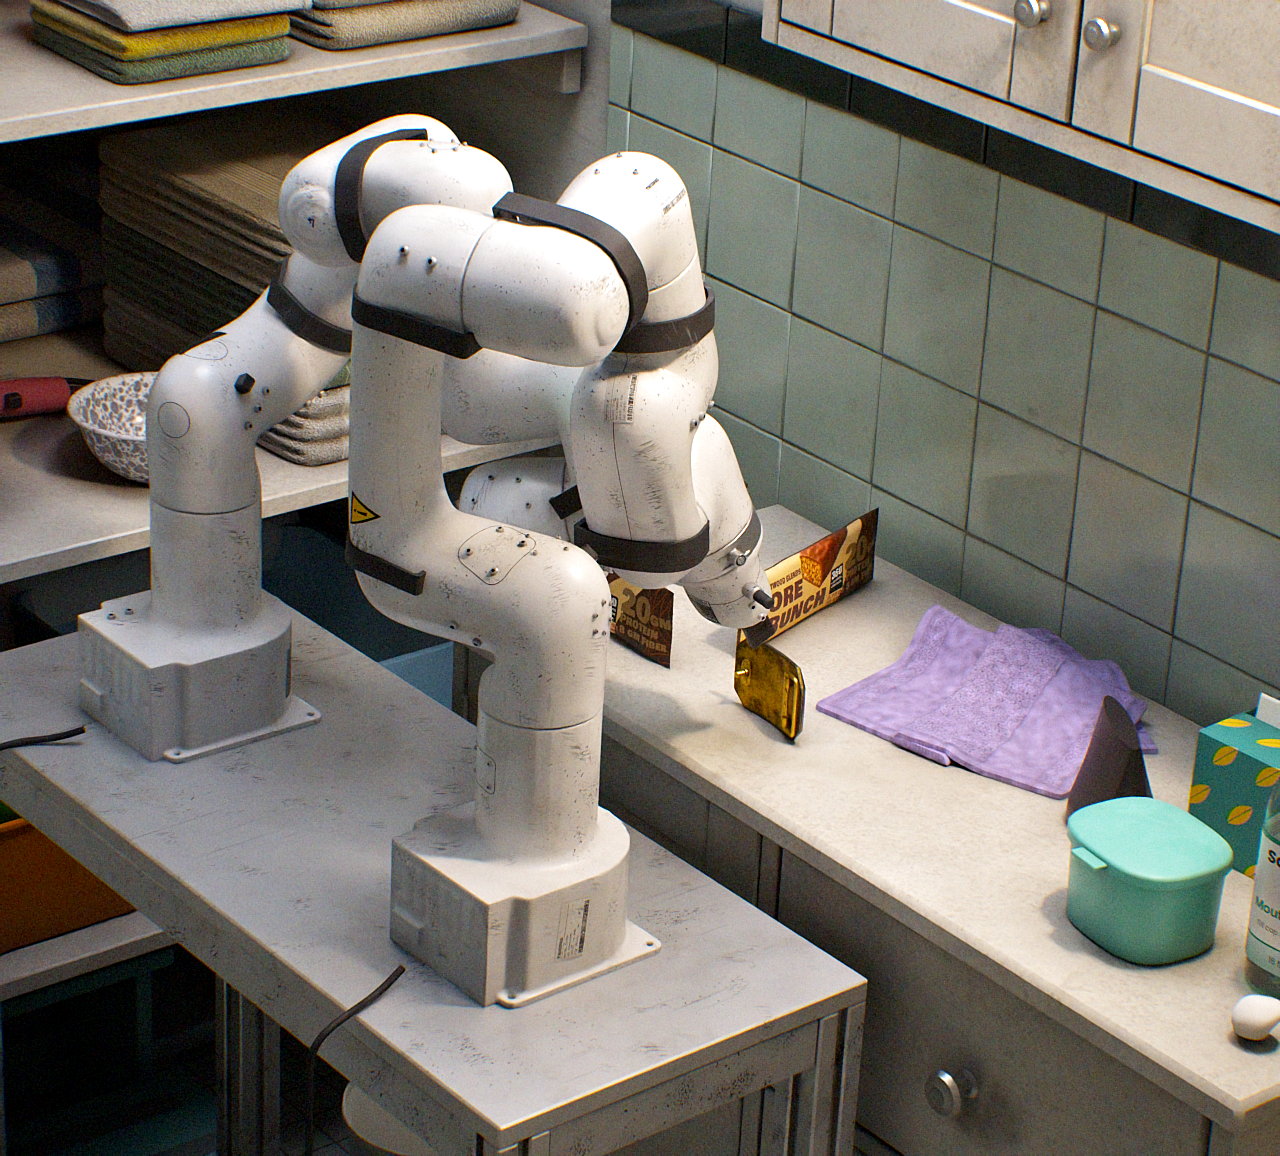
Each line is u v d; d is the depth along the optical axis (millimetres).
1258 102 2050
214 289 2884
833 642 2498
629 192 2029
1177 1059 1997
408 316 2030
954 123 2498
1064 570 2517
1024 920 2137
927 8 2257
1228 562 2380
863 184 2599
